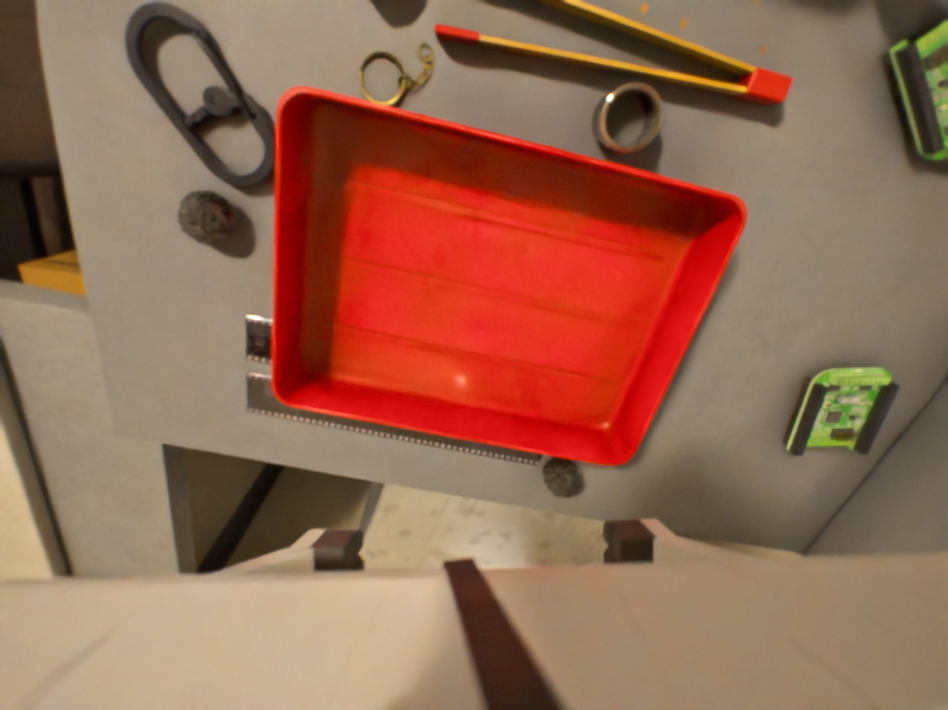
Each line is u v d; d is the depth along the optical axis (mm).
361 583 77
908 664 52
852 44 231
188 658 58
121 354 321
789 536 401
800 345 312
